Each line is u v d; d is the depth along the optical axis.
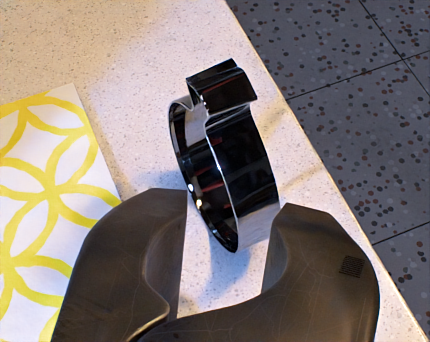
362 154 1.523
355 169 1.503
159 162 0.389
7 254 0.359
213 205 0.373
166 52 0.431
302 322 0.156
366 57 1.669
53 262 0.356
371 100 1.601
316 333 0.153
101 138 0.398
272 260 0.202
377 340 0.335
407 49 1.682
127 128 0.401
